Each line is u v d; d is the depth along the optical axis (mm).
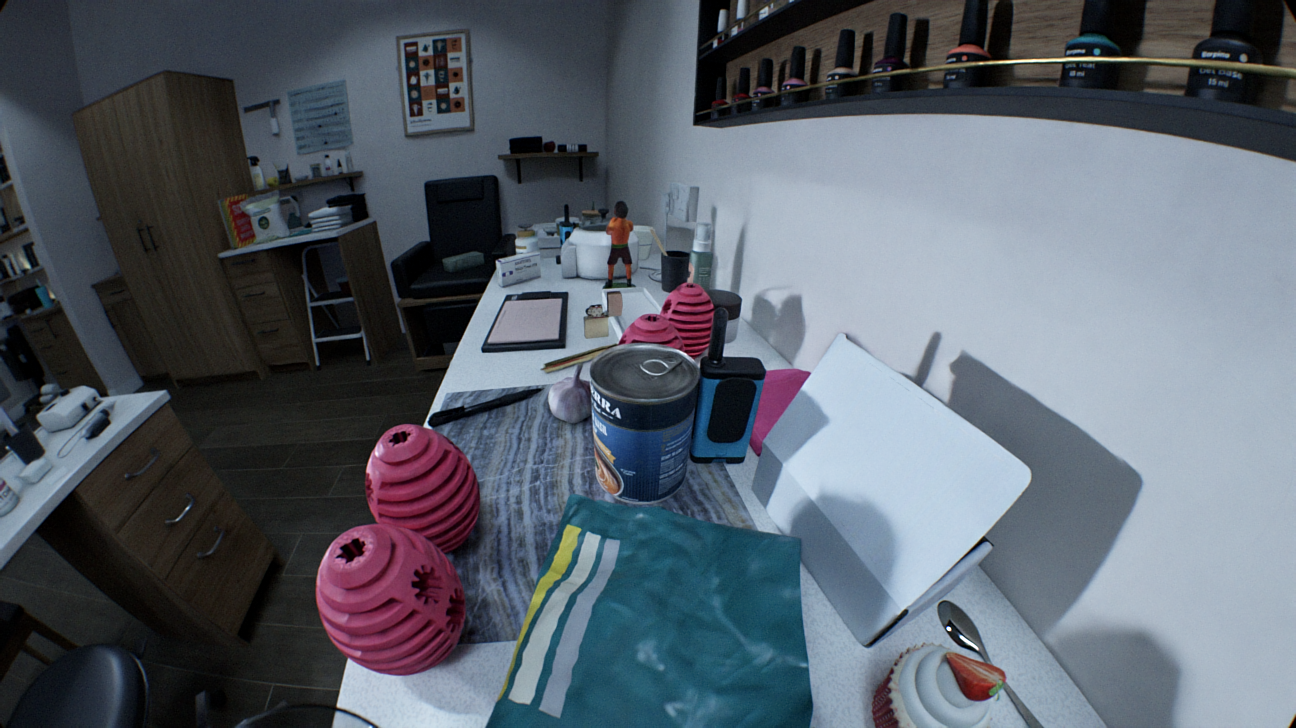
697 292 482
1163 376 122
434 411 417
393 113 1890
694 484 339
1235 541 76
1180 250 106
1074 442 178
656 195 1198
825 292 450
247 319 1805
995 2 164
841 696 179
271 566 948
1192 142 86
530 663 160
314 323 2152
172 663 584
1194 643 83
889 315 350
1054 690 148
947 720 123
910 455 201
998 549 232
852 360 255
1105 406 157
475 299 1998
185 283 1524
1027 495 211
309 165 1815
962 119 229
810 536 255
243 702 589
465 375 489
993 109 186
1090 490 165
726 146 664
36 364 1276
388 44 1664
